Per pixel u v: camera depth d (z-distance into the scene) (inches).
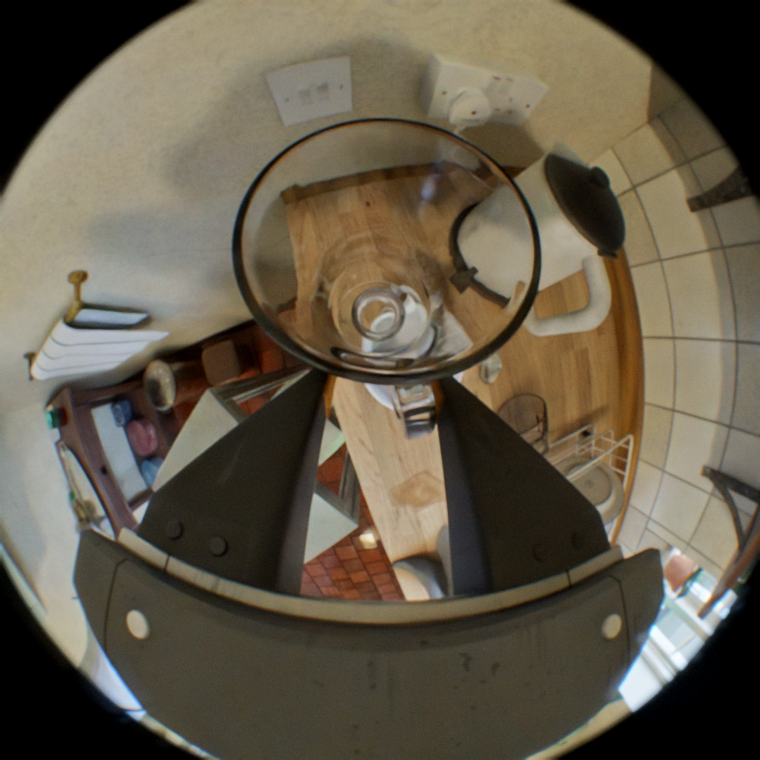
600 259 6.08
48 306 6.46
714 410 5.80
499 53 3.08
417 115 7.96
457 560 2.05
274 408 2.84
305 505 2.33
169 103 2.72
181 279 17.33
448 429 2.99
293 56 3.18
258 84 4.04
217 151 6.80
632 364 13.65
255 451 2.25
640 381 13.02
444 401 3.28
